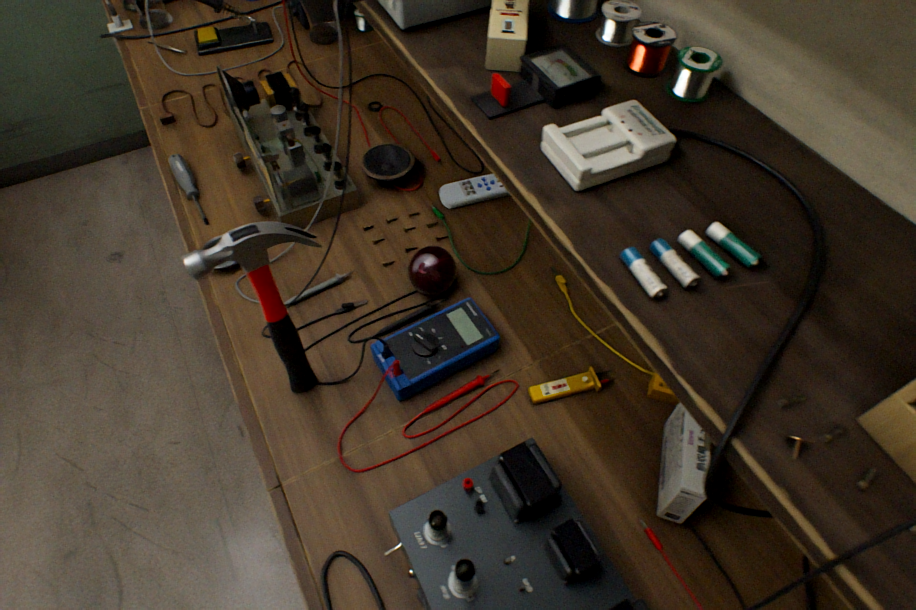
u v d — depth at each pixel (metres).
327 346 0.881
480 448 0.788
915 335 0.465
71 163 2.192
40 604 1.347
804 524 0.379
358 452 0.784
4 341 1.758
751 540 0.720
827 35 0.547
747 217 0.540
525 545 0.661
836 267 0.505
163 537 1.430
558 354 0.874
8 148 2.054
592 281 0.504
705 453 0.683
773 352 0.444
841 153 0.576
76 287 1.878
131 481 1.511
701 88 0.633
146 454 1.553
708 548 0.714
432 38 0.716
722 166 0.581
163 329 1.785
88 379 1.684
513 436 0.798
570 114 0.629
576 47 0.705
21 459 1.545
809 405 0.429
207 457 1.549
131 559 1.401
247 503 1.479
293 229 0.615
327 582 0.690
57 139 2.108
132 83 1.270
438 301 0.931
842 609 0.677
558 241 0.532
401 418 0.813
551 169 0.577
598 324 0.906
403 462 0.776
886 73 0.515
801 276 0.499
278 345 0.727
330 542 0.716
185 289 1.875
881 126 0.534
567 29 0.729
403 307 0.924
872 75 0.525
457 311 0.871
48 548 1.417
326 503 0.744
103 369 1.703
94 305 1.837
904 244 0.521
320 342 0.885
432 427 0.805
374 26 0.761
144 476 1.518
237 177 1.097
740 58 0.637
